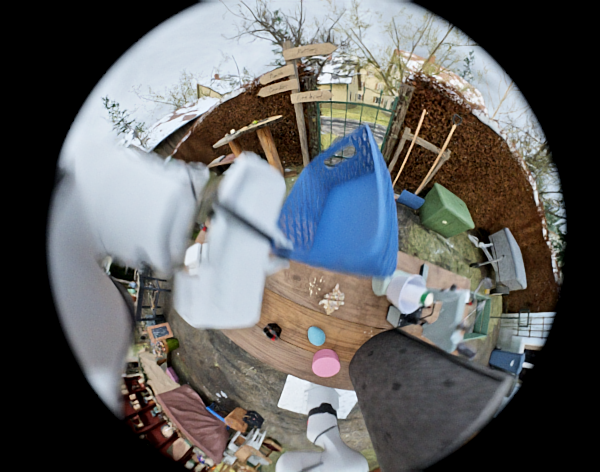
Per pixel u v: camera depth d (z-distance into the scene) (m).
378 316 0.313
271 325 0.325
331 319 0.339
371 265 0.066
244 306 0.094
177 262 1.449
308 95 0.584
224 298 0.081
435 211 0.852
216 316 0.069
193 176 0.058
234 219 0.080
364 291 0.362
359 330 0.304
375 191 0.186
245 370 0.690
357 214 0.201
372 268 0.076
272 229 0.127
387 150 1.005
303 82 0.578
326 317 0.344
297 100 0.670
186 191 0.050
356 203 0.215
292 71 0.336
